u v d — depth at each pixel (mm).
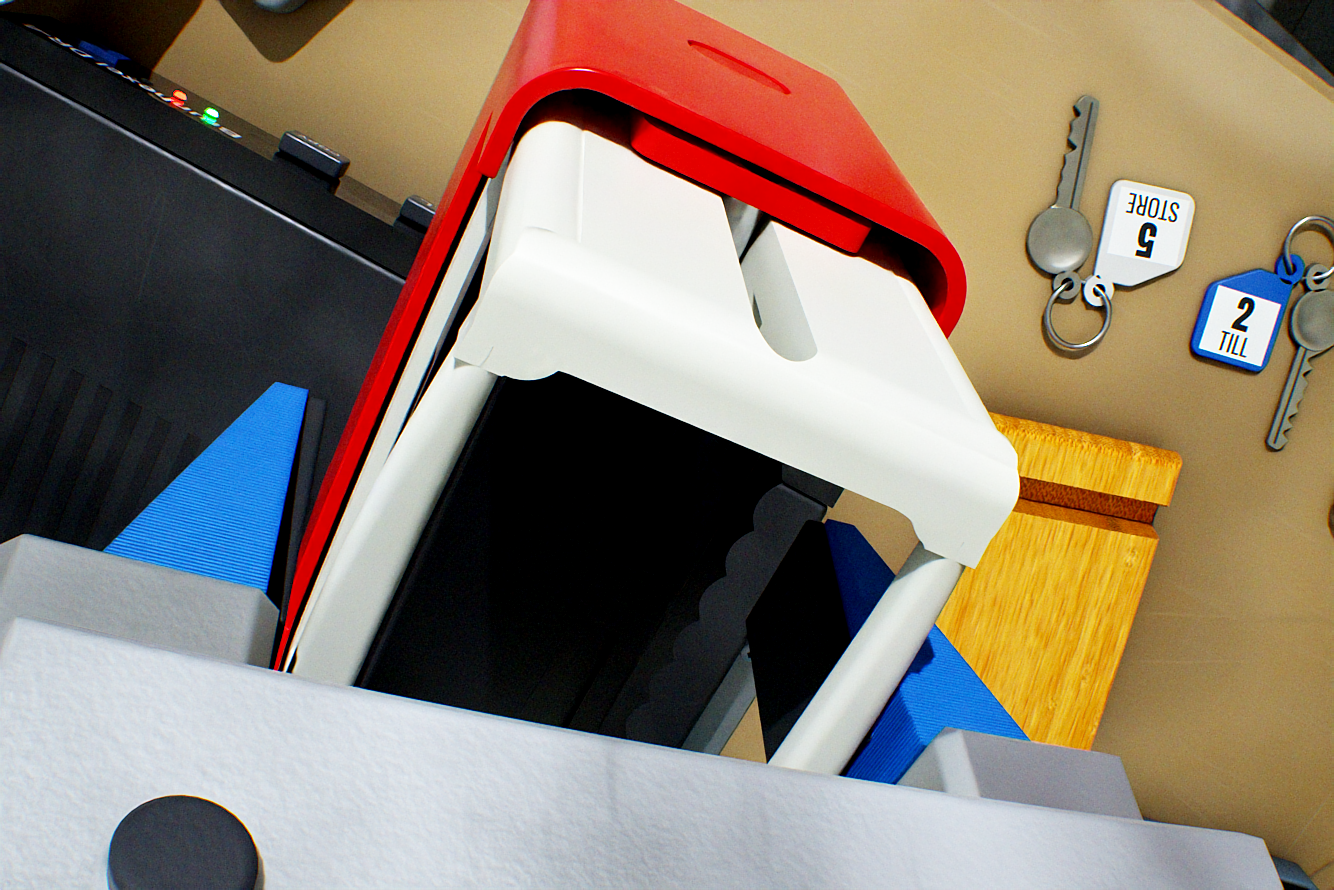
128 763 53
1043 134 445
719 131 107
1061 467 458
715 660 434
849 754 101
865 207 111
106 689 55
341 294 397
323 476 411
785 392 86
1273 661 502
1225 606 495
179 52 424
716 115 109
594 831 60
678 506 125
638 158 108
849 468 88
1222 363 469
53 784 50
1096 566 468
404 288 168
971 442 90
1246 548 489
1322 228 457
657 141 107
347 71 429
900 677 98
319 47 426
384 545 91
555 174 94
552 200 89
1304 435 478
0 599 71
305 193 388
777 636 124
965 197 449
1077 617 473
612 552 127
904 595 95
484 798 59
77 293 392
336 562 92
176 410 403
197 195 386
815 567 120
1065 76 440
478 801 59
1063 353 465
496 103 122
